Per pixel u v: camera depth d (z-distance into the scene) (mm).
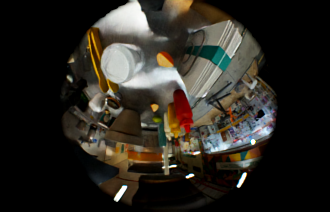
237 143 1942
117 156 2042
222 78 1057
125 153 3188
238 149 1171
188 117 164
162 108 348
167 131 297
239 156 861
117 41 75
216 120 2922
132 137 218
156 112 379
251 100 1625
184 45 115
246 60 480
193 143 6859
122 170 1283
